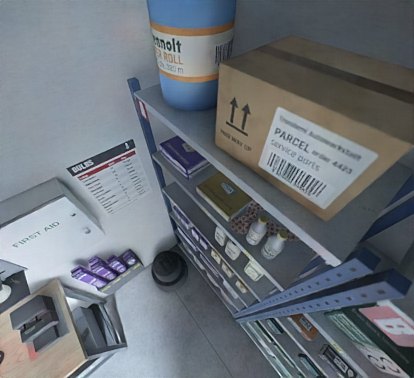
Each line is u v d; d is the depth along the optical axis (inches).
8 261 41.24
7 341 46.12
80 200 43.16
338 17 20.95
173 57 24.06
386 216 26.39
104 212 50.29
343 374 30.94
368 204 19.72
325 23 22.03
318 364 33.28
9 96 25.43
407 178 21.83
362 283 16.38
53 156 33.65
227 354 72.27
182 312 80.07
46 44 24.58
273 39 27.22
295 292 25.52
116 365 70.29
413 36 17.77
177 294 83.98
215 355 72.08
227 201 34.63
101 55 28.91
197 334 75.77
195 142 25.26
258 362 70.99
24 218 31.42
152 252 85.36
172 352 72.52
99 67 29.70
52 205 33.15
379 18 18.76
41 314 46.25
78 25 25.33
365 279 16.52
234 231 33.25
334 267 17.36
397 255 29.81
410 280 15.47
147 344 73.87
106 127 36.38
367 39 20.13
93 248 57.01
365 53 20.80
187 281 87.08
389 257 30.79
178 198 53.47
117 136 39.00
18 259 35.73
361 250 15.30
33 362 43.93
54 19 23.67
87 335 70.71
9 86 24.85
